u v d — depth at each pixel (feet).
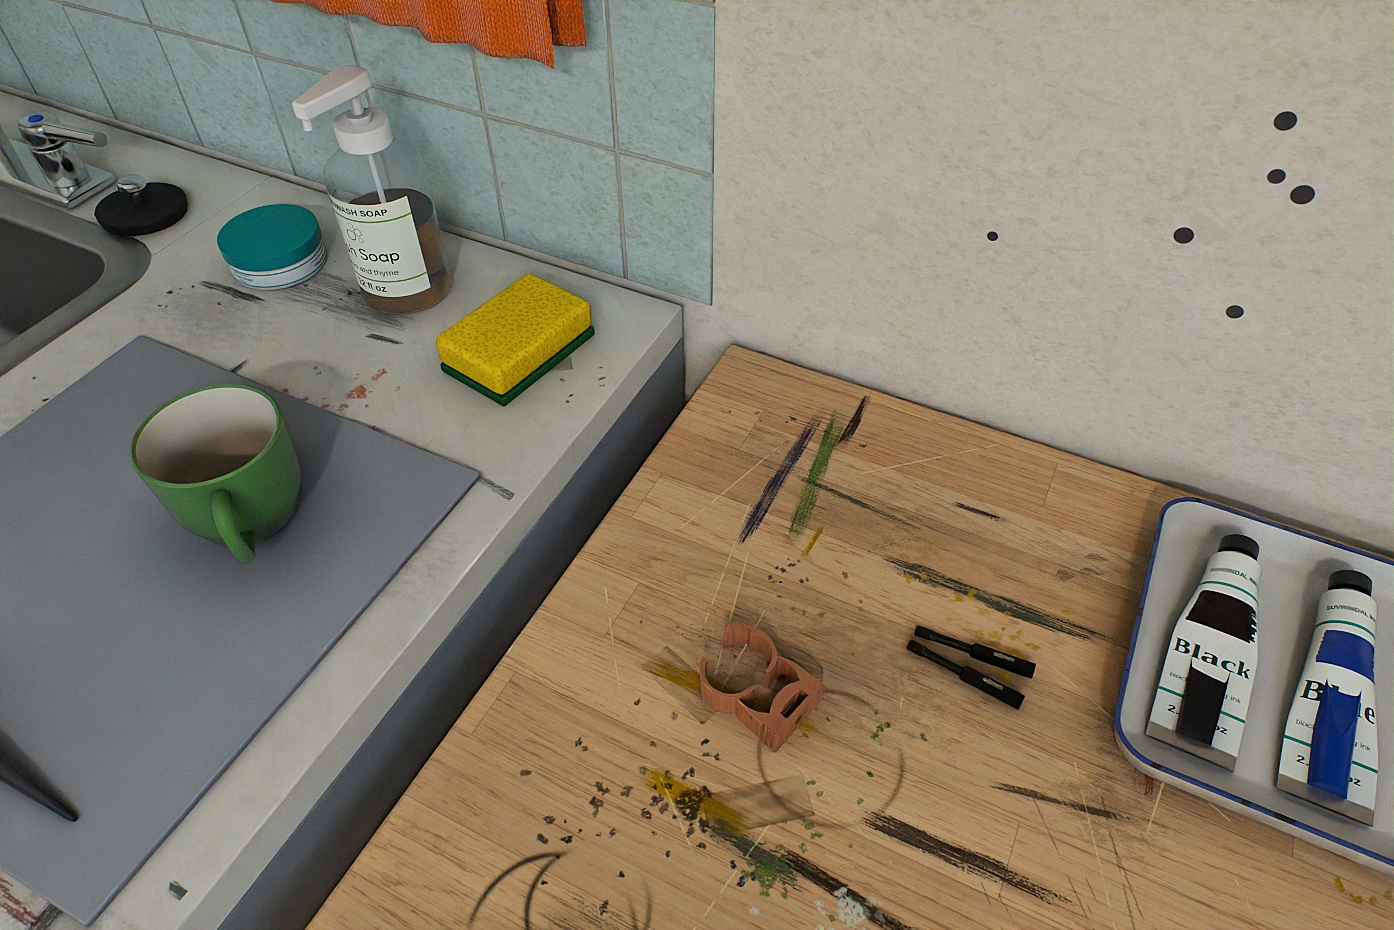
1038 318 1.970
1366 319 1.672
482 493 1.957
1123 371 1.963
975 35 1.649
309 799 1.597
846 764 1.633
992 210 1.854
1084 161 1.710
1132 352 1.924
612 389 2.164
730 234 2.188
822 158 1.947
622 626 1.819
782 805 1.585
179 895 1.428
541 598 2.183
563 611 1.842
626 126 2.105
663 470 2.086
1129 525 1.981
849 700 1.714
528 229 2.468
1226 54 1.496
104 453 2.011
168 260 2.495
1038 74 1.645
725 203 2.135
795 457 2.111
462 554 1.853
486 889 1.496
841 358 2.290
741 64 1.887
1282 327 1.750
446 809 1.582
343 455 2.006
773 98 1.906
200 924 1.443
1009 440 2.145
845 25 1.740
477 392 2.158
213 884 1.441
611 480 2.326
